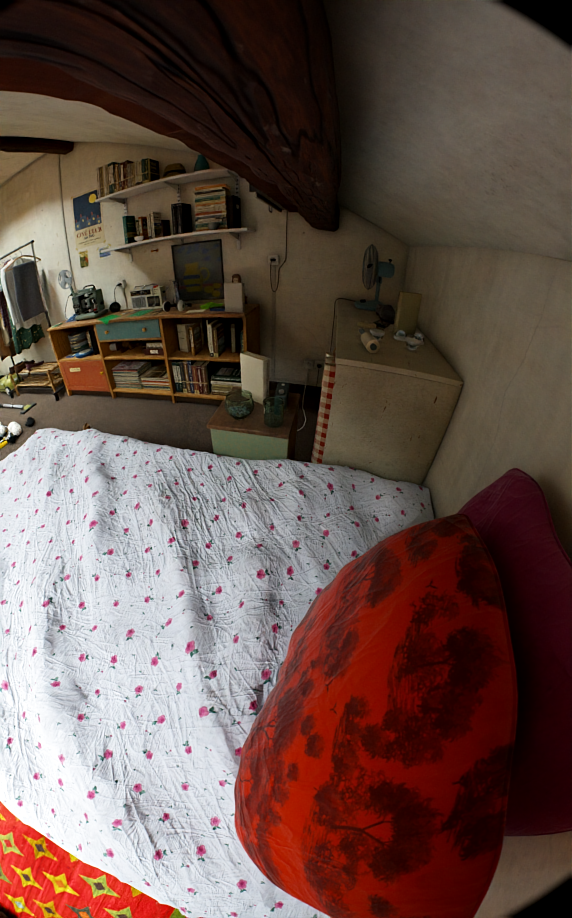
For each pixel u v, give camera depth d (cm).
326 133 19.5
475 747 12.8
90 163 129.2
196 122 15.0
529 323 42.8
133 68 5.3
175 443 186.7
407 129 24.2
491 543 35.6
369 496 96.9
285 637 60.9
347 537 81.6
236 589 71.6
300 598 70.9
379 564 39.7
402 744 17.5
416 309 109.1
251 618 62.8
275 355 219.0
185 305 196.9
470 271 68.5
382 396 91.4
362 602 36.6
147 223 154.4
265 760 26.7
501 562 31.9
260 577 71.5
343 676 29.0
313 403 223.3
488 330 62.2
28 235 175.2
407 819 10.3
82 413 222.7
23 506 92.4
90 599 67.3
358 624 33.8
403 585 32.3
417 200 57.6
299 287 180.2
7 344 217.9
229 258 176.4
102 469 105.2
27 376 298.1
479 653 19.9
